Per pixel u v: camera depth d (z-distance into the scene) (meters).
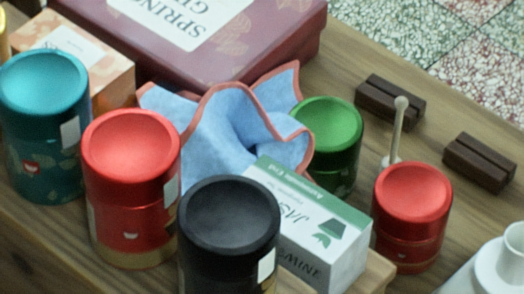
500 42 2.384
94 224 0.943
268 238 0.858
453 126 1.262
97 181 0.897
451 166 1.224
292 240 0.993
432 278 1.141
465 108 1.279
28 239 0.995
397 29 2.397
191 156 1.098
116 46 1.238
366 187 1.208
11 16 1.244
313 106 1.168
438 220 1.092
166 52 1.216
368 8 2.432
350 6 2.434
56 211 1.000
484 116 1.273
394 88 1.266
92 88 1.090
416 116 1.249
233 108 1.156
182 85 1.204
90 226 0.957
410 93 1.262
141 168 0.895
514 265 0.991
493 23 2.418
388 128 1.258
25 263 1.030
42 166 0.966
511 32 2.403
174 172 0.908
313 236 0.995
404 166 1.124
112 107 1.119
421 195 1.104
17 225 0.994
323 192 1.024
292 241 0.993
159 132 0.918
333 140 1.142
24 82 0.946
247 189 0.886
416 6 2.440
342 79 1.299
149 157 0.902
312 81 1.296
